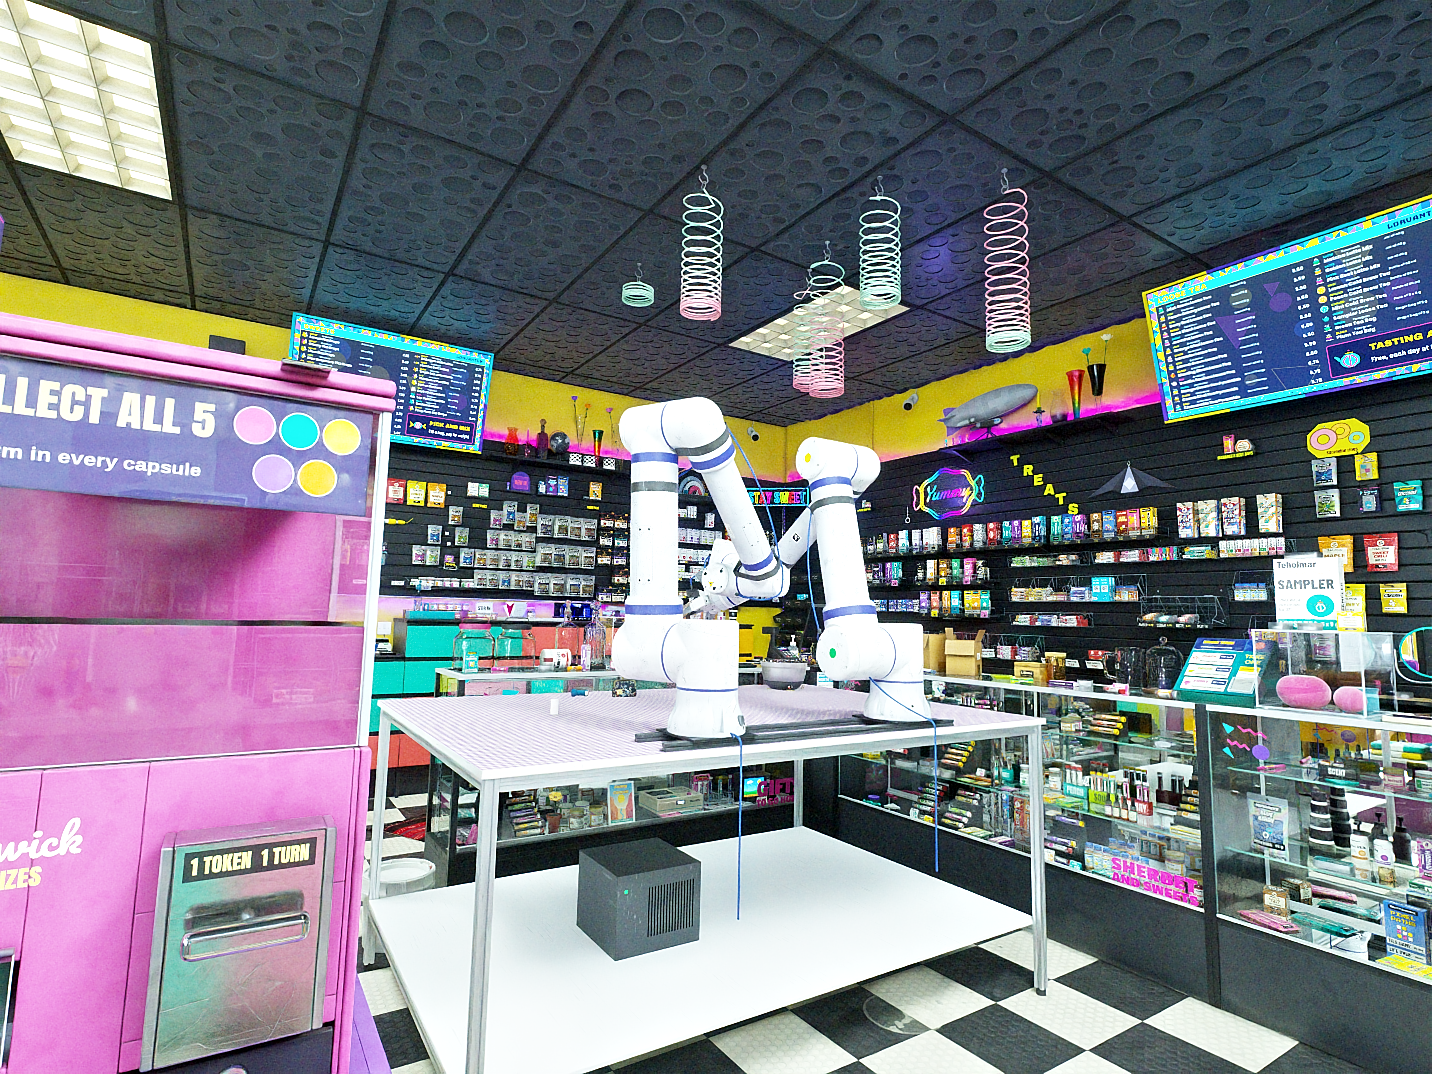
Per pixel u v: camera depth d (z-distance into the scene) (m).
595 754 1.696
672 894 2.204
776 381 5.911
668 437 1.963
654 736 1.884
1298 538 3.718
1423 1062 1.955
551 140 2.942
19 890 0.547
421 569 5.332
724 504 2.068
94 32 2.473
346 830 0.666
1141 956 2.559
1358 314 3.271
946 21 2.310
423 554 5.292
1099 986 2.482
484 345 5.266
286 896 0.599
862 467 2.360
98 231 3.763
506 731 1.986
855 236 3.635
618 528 6.144
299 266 4.099
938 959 2.651
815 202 3.338
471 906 2.456
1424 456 3.334
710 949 2.183
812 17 2.308
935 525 5.633
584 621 5.697
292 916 0.574
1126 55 2.431
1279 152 2.902
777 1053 2.059
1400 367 3.190
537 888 2.629
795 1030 2.176
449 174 3.188
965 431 5.492
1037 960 2.432
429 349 5.029
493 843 1.509
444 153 3.041
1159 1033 2.205
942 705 2.821
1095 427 4.601
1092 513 4.623
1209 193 3.202
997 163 3.019
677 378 5.894
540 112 2.777
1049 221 3.453
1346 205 3.269
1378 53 2.404
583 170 3.145
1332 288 3.327
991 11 2.273
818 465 2.287
